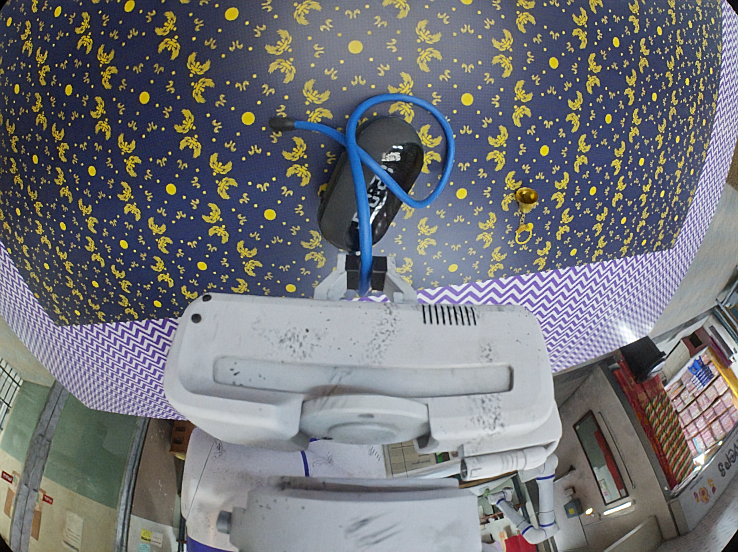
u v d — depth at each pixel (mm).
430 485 79
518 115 271
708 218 404
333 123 266
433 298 433
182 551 1607
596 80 238
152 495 1638
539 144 294
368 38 216
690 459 1387
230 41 199
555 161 308
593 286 474
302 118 259
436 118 271
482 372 130
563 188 333
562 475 3009
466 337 142
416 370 131
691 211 384
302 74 231
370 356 133
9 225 236
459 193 328
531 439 115
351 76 238
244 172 284
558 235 382
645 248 428
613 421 2375
